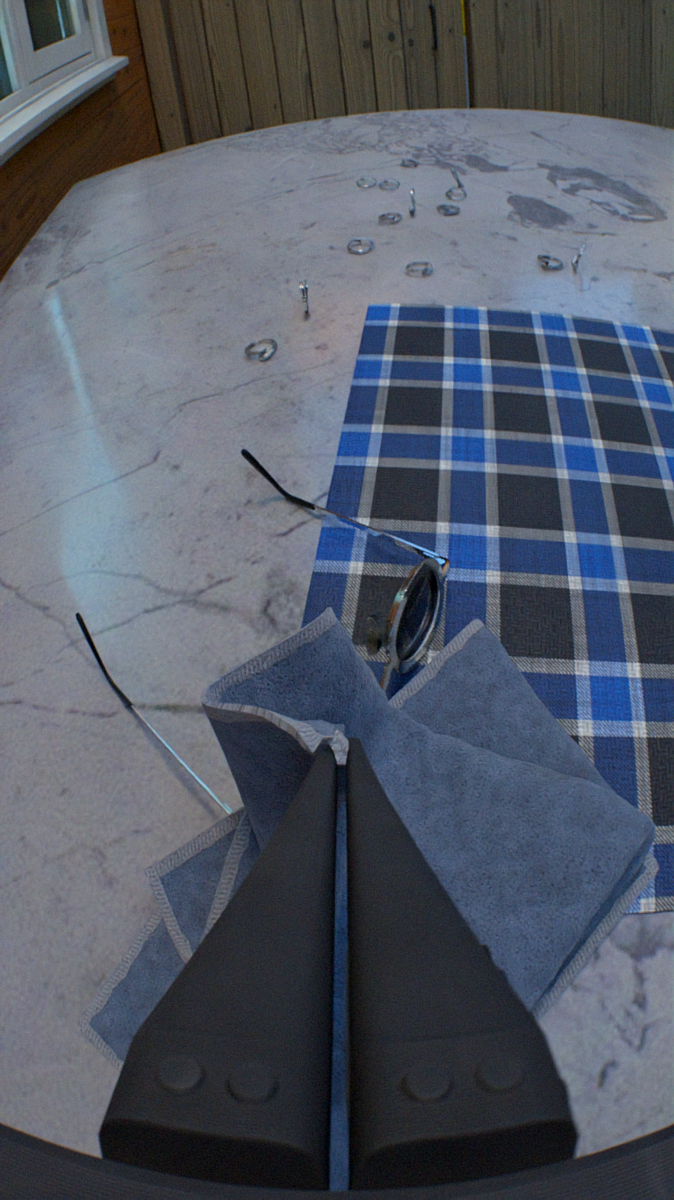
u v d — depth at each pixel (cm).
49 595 30.9
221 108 171.6
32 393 43.7
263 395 38.3
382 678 23.9
